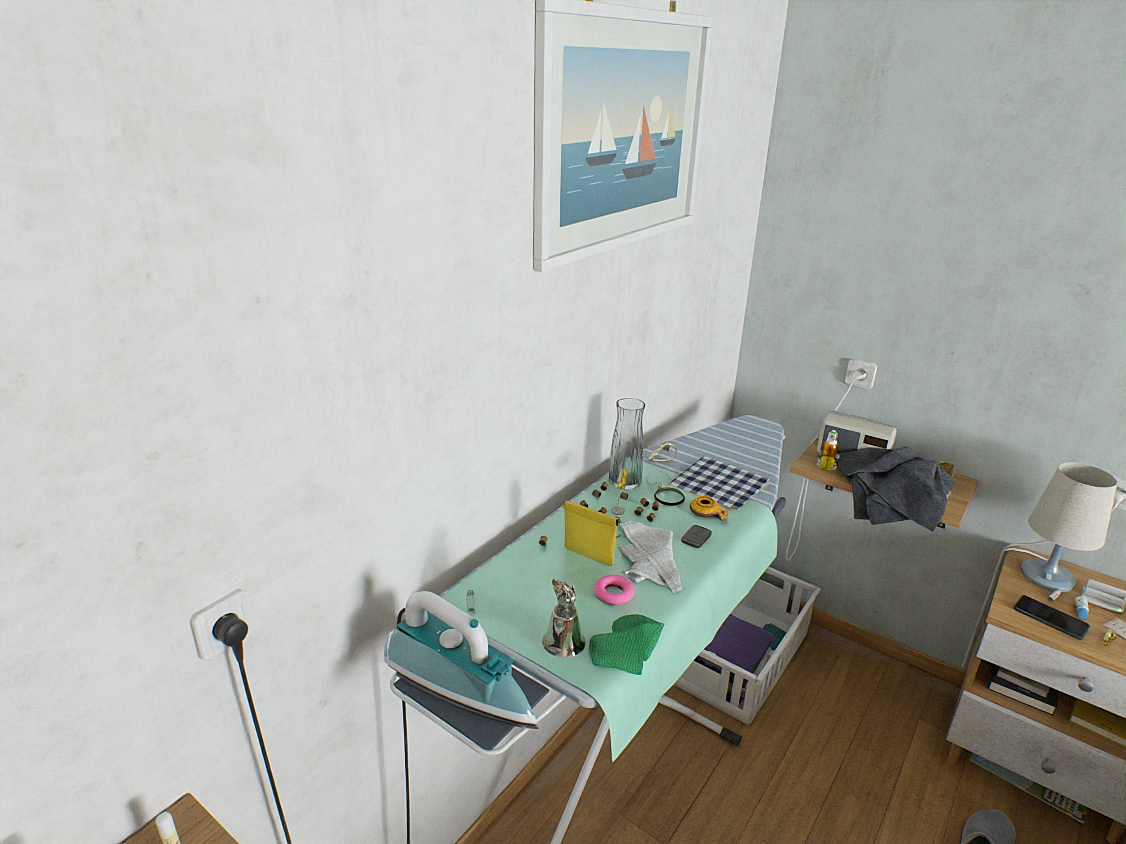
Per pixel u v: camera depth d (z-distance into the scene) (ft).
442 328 4.083
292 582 3.711
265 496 3.430
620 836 6.124
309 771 4.213
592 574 4.692
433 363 4.103
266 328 3.187
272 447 3.385
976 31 5.782
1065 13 5.429
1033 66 5.644
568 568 4.741
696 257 6.449
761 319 7.686
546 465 5.383
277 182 3.039
